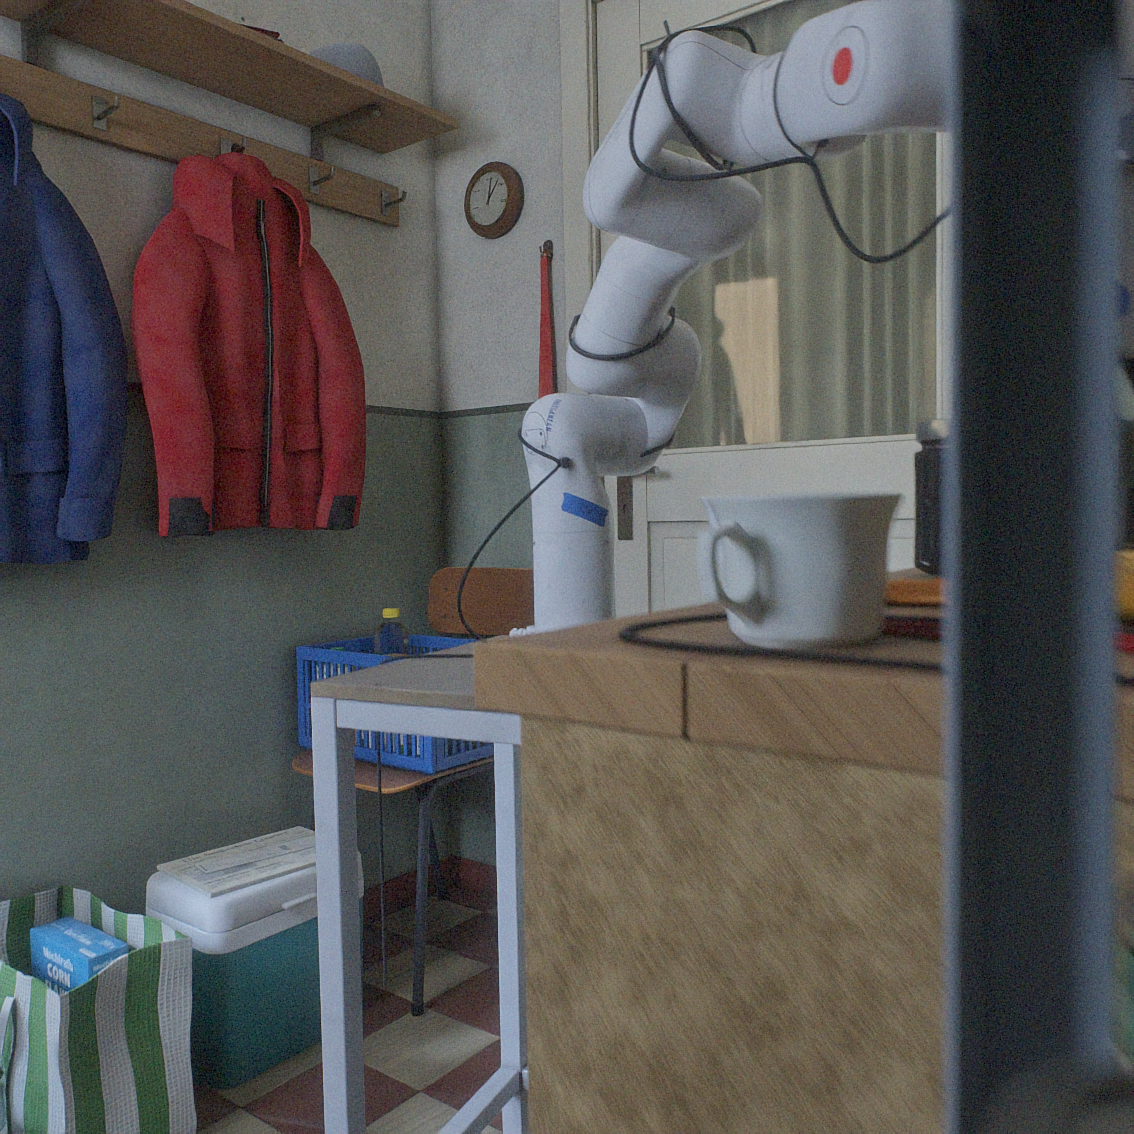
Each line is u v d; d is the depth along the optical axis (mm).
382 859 1241
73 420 1637
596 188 896
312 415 2013
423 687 1019
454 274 2406
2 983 1407
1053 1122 125
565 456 1095
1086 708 269
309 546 2145
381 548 2309
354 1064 1086
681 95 794
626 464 1155
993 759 285
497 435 2347
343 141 2202
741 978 414
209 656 1956
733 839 413
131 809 1832
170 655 1890
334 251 2187
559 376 2226
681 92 792
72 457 1631
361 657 1966
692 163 909
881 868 375
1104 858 269
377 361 2291
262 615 2052
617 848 450
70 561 1736
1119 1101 129
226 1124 1543
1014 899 283
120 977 1410
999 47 269
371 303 2274
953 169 253
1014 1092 286
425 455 2417
